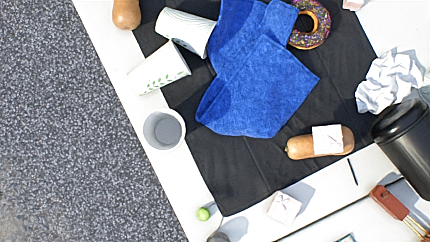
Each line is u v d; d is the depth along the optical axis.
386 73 0.998
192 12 1.006
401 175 0.995
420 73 0.985
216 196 0.982
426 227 0.990
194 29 0.933
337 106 0.998
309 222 0.992
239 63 0.982
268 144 0.996
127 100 1.000
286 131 0.997
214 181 0.993
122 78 1.002
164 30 0.957
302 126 0.997
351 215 0.991
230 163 0.995
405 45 1.003
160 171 0.995
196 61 1.002
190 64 1.002
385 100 0.971
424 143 0.876
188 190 0.994
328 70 1.001
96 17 1.007
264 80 0.965
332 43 1.003
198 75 1.001
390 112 0.965
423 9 1.006
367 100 0.981
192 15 0.954
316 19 0.982
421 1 1.007
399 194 0.993
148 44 1.004
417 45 1.003
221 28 0.962
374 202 0.992
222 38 0.974
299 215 0.992
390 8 1.006
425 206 0.992
